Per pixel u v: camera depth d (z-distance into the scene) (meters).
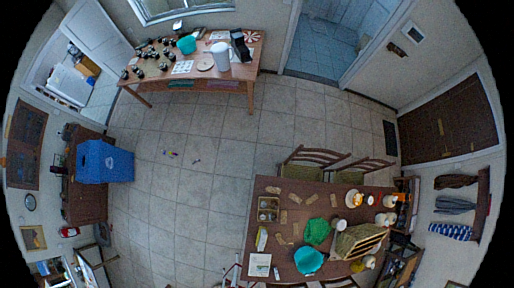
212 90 1.449
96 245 1.286
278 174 1.558
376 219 0.879
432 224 0.765
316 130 1.819
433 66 0.601
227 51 0.905
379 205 0.931
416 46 0.584
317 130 1.819
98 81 2.069
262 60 1.721
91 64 1.678
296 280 0.838
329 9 1.932
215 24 1.162
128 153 1.612
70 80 1.162
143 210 1.620
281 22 1.079
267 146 1.779
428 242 0.733
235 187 1.696
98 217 1.329
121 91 1.960
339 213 0.930
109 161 1.219
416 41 0.510
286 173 1.276
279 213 0.936
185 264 1.504
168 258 1.509
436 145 0.964
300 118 1.844
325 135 1.809
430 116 1.055
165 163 1.737
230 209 1.652
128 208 1.614
